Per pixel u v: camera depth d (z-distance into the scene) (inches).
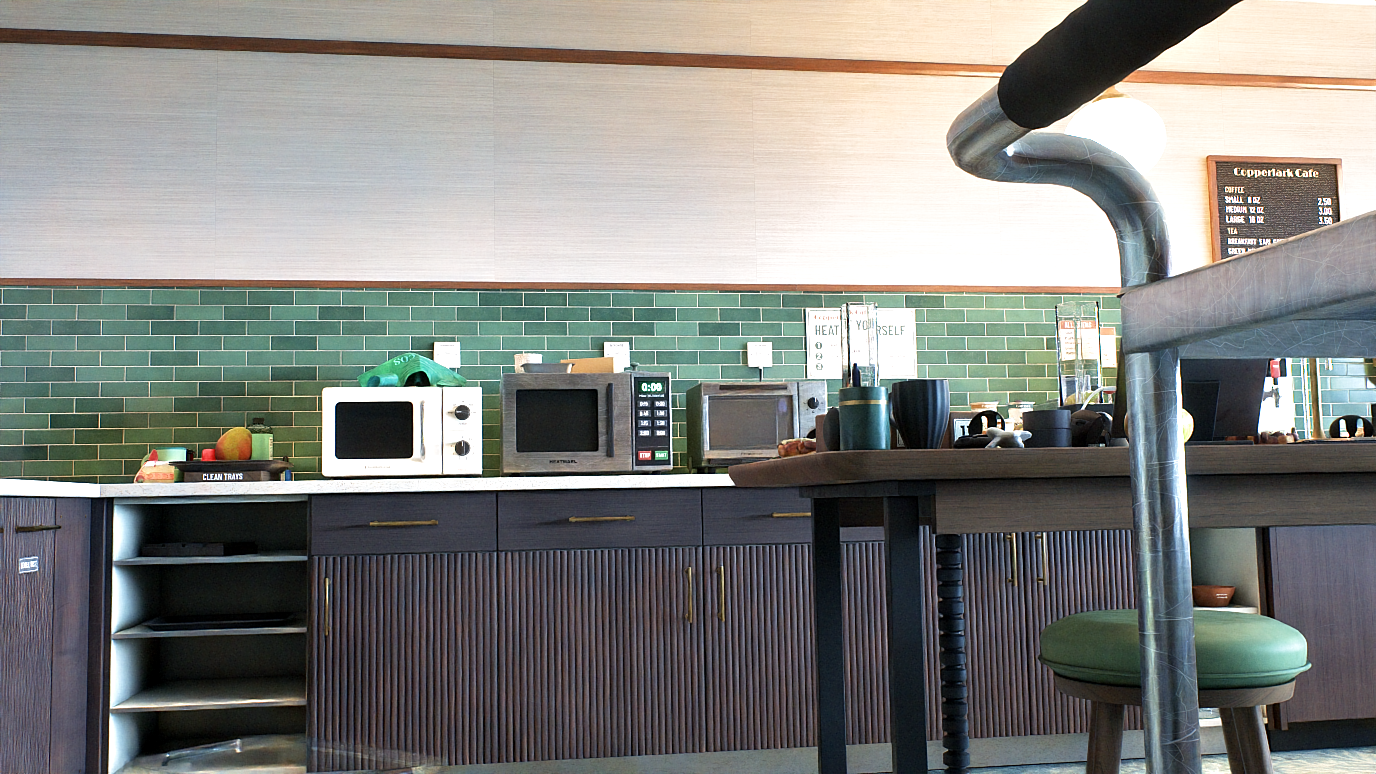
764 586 150.05
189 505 162.40
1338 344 25.44
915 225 182.10
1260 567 161.12
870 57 183.36
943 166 183.60
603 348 172.95
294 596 163.41
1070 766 155.04
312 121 169.94
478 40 174.50
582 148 175.43
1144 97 189.68
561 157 174.85
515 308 171.55
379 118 171.39
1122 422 84.06
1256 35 193.61
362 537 143.26
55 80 165.19
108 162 165.30
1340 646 160.97
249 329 165.81
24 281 161.82
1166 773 23.46
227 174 167.55
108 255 164.25
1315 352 25.36
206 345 164.77
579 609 146.37
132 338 163.41
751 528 150.39
